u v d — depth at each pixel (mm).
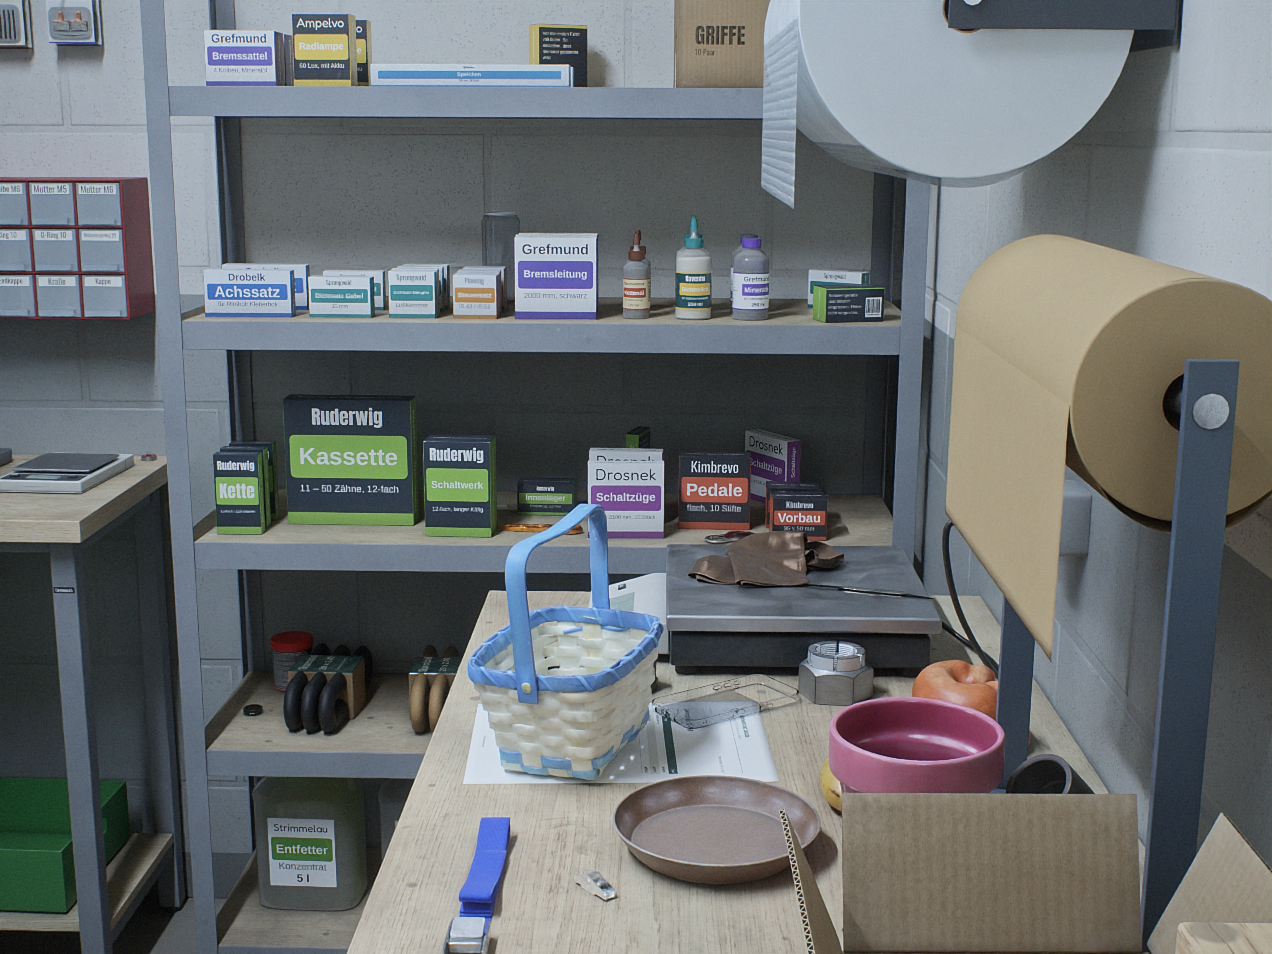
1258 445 960
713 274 2848
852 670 1682
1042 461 1026
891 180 2799
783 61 1536
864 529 2665
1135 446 962
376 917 1226
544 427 2913
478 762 1527
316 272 2862
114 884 2826
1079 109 1317
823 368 2879
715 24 2450
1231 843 894
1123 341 948
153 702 2979
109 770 3078
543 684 1434
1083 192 1591
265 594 2993
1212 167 1211
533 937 1197
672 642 1760
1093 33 1304
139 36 2778
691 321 2508
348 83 2448
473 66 2439
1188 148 1272
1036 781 1332
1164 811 982
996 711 1450
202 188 2832
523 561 1404
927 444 2538
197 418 2923
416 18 2761
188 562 2563
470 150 2808
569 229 2834
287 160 2818
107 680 3037
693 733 1603
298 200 2833
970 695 1536
